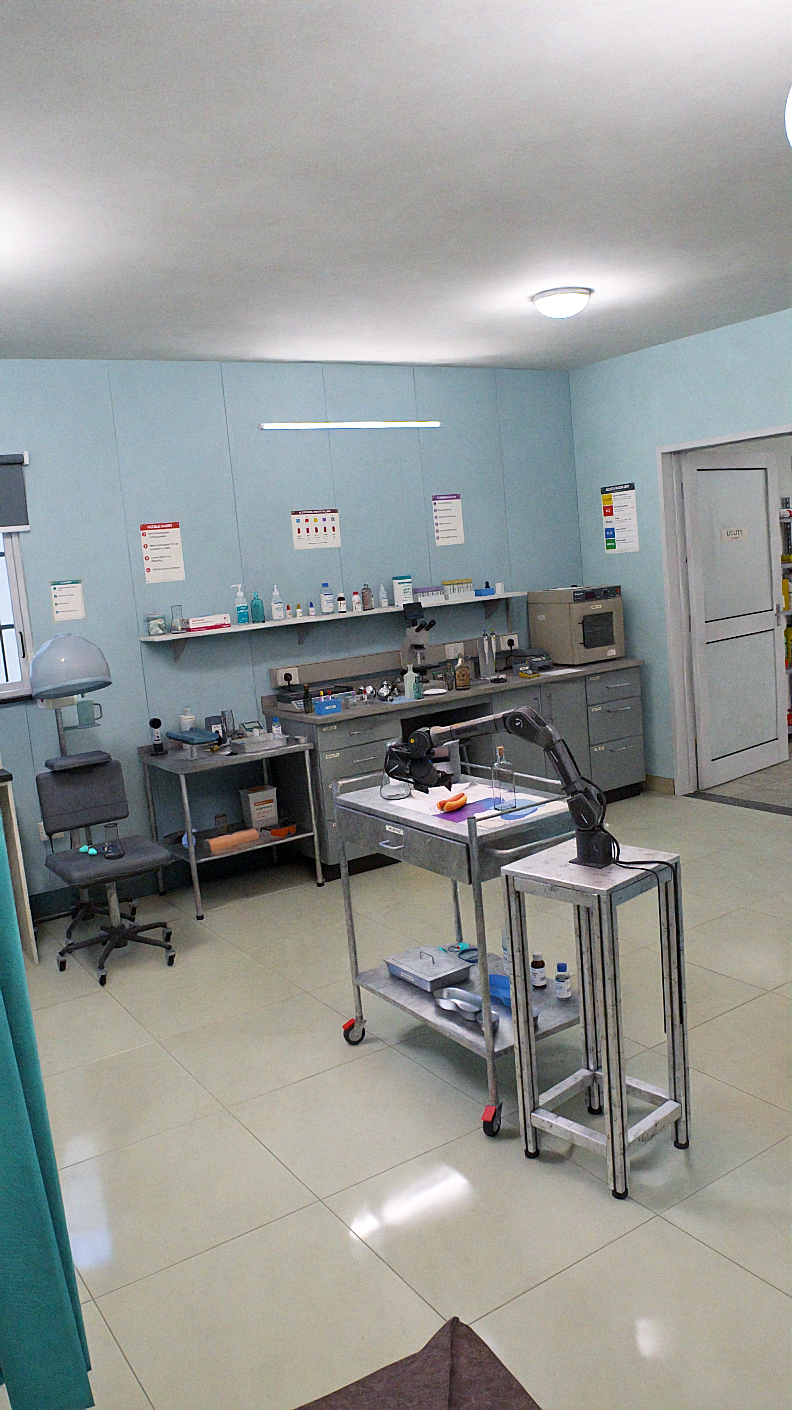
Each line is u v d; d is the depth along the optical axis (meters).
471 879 2.783
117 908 4.387
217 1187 2.716
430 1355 1.955
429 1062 3.306
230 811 5.550
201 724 5.425
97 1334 2.191
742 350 5.484
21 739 4.928
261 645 5.581
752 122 2.718
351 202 3.115
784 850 5.103
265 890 5.243
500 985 3.254
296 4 1.944
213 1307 2.253
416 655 5.720
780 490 7.846
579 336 5.523
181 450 5.259
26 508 4.843
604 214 3.439
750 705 6.711
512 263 3.964
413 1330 2.134
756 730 6.772
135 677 5.214
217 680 5.457
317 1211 2.577
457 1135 2.868
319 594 5.751
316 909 4.887
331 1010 3.761
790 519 7.293
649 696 6.459
